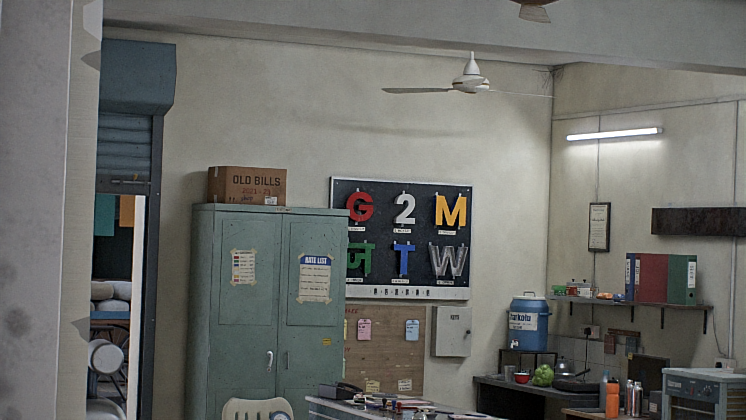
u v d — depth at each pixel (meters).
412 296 11.025
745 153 9.412
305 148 10.784
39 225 0.840
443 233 11.154
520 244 11.429
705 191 9.764
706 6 8.114
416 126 11.109
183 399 10.446
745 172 9.405
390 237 10.995
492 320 11.339
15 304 0.835
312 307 10.258
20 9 0.836
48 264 0.842
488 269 11.327
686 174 9.956
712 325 9.640
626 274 10.058
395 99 11.046
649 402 9.933
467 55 11.098
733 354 9.437
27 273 0.838
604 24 7.877
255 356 10.109
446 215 11.108
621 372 10.507
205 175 10.507
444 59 11.194
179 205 10.438
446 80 11.200
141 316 10.329
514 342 11.145
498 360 11.357
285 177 10.313
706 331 9.694
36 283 0.839
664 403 9.064
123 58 9.961
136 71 9.980
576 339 11.048
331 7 7.308
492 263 11.340
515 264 11.412
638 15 7.954
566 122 11.335
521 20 7.695
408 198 10.994
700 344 9.745
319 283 10.277
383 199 10.975
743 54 8.202
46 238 0.842
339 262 10.332
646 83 10.413
